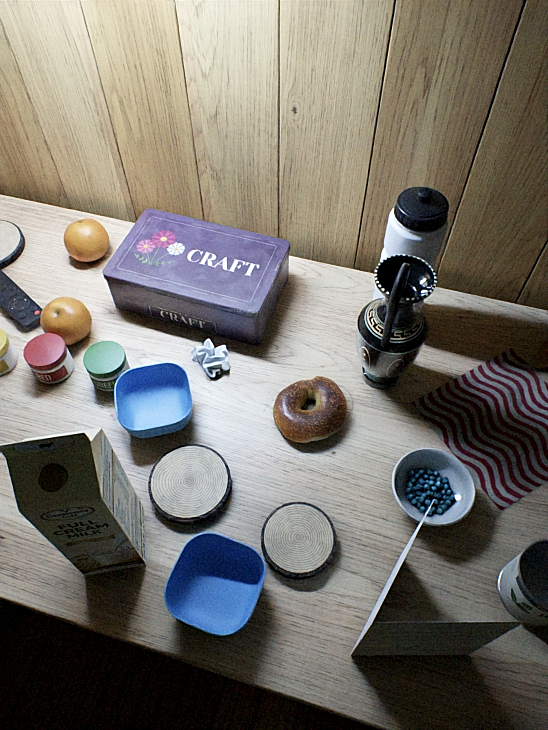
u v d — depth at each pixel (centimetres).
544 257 86.1
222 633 62.6
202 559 67.8
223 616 64.5
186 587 66.0
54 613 65.2
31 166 102.2
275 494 73.1
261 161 87.1
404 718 59.4
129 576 67.5
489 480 74.0
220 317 82.9
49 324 81.8
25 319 87.1
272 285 83.0
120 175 97.8
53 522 53.5
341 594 66.3
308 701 60.4
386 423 78.8
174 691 125.8
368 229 91.5
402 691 60.8
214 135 85.8
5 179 106.9
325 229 94.1
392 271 69.4
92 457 50.1
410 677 61.5
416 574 67.5
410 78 70.8
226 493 71.7
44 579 67.3
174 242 87.3
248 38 72.7
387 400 80.9
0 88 90.3
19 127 95.7
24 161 101.7
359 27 67.8
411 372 83.5
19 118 94.1
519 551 69.0
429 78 70.1
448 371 83.6
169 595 63.5
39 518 52.3
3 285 90.9
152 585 66.9
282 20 69.7
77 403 80.7
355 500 72.7
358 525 70.9
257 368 84.0
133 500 65.9
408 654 62.3
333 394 78.6
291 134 81.8
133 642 63.6
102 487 51.8
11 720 122.9
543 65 65.3
